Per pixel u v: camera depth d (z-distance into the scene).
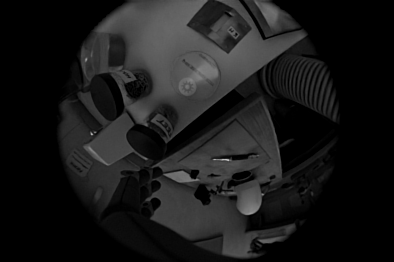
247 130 0.154
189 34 0.086
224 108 0.189
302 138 0.687
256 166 0.235
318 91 0.200
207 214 0.388
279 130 1.008
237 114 0.137
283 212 0.407
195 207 0.377
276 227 0.276
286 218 0.332
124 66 0.115
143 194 0.096
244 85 0.877
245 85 0.874
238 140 0.171
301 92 0.340
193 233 0.255
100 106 0.071
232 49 0.093
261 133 0.154
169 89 0.143
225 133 0.163
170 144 0.331
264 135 0.157
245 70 0.109
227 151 0.196
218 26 0.074
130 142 0.106
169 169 0.305
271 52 0.080
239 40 0.082
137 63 0.113
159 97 0.154
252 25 0.062
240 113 0.135
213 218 0.390
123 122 0.161
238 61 0.103
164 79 0.132
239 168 0.246
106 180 0.179
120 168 0.248
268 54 0.084
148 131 0.095
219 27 0.075
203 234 0.274
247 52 0.091
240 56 0.098
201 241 0.226
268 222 0.443
